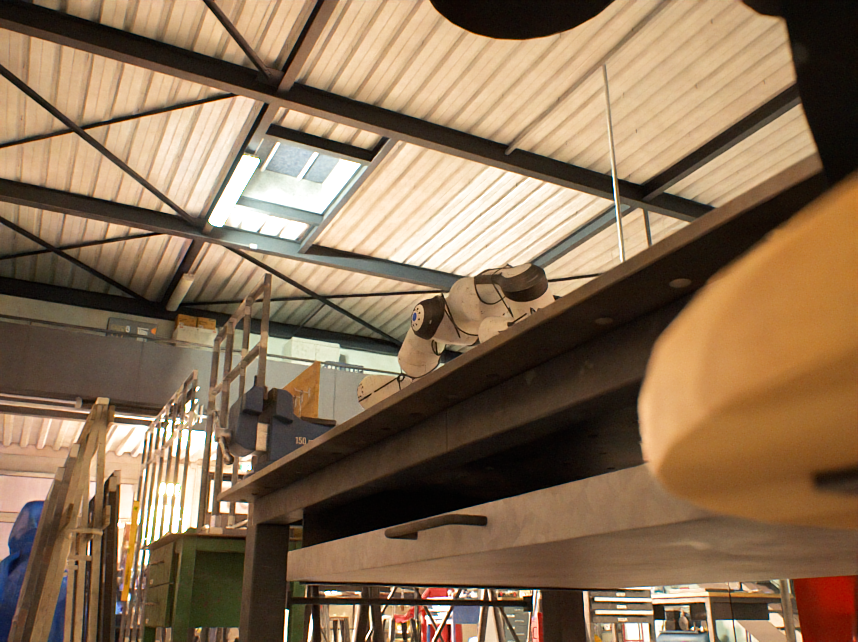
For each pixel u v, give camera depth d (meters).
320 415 10.775
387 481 1.240
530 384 0.884
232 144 8.139
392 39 6.724
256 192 9.199
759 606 7.812
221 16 6.310
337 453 1.346
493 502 0.914
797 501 0.207
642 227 9.840
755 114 7.644
